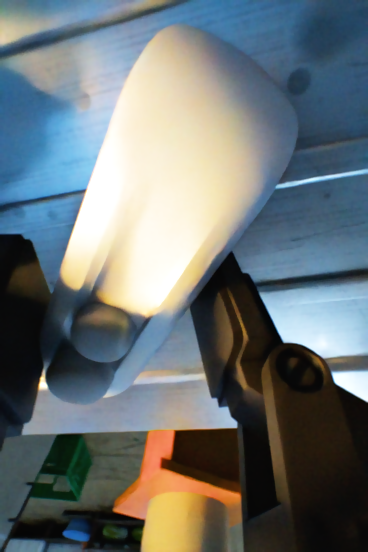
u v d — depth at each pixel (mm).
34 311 71
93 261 55
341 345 117
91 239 53
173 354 128
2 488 1001
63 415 157
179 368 133
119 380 77
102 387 69
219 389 68
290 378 51
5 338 54
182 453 300
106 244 53
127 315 62
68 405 151
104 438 1848
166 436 329
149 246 51
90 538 2474
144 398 142
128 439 1832
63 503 2589
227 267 66
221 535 266
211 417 147
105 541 2685
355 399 53
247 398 55
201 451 313
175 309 62
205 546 250
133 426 158
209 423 150
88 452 1950
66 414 156
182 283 57
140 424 156
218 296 62
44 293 79
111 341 58
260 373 55
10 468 1043
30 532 3098
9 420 59
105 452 1958
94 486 2312
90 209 51
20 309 62
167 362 131
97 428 162
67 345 69
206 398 138
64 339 68
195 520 264
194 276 56
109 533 2546
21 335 62
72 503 2572
